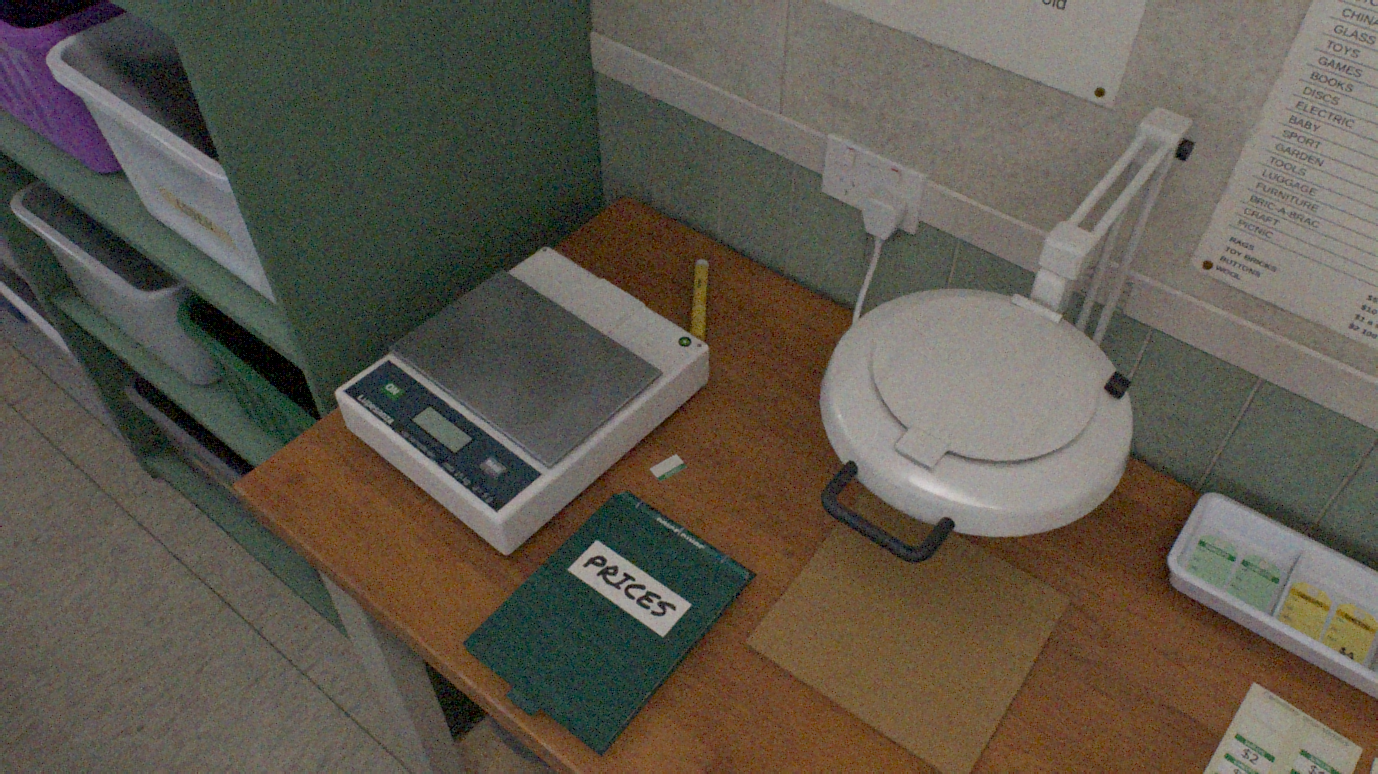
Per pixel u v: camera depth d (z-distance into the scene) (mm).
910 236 1112
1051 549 1004
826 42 1038
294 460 1071
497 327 1093
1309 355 902
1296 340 908
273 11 903
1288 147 816
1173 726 888
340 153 1031
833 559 991
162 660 1907
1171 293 951
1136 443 1082
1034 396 693
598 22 1228
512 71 1166
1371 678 880
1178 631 947
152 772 1772
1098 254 983
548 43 1191
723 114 1177
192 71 875
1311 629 943
